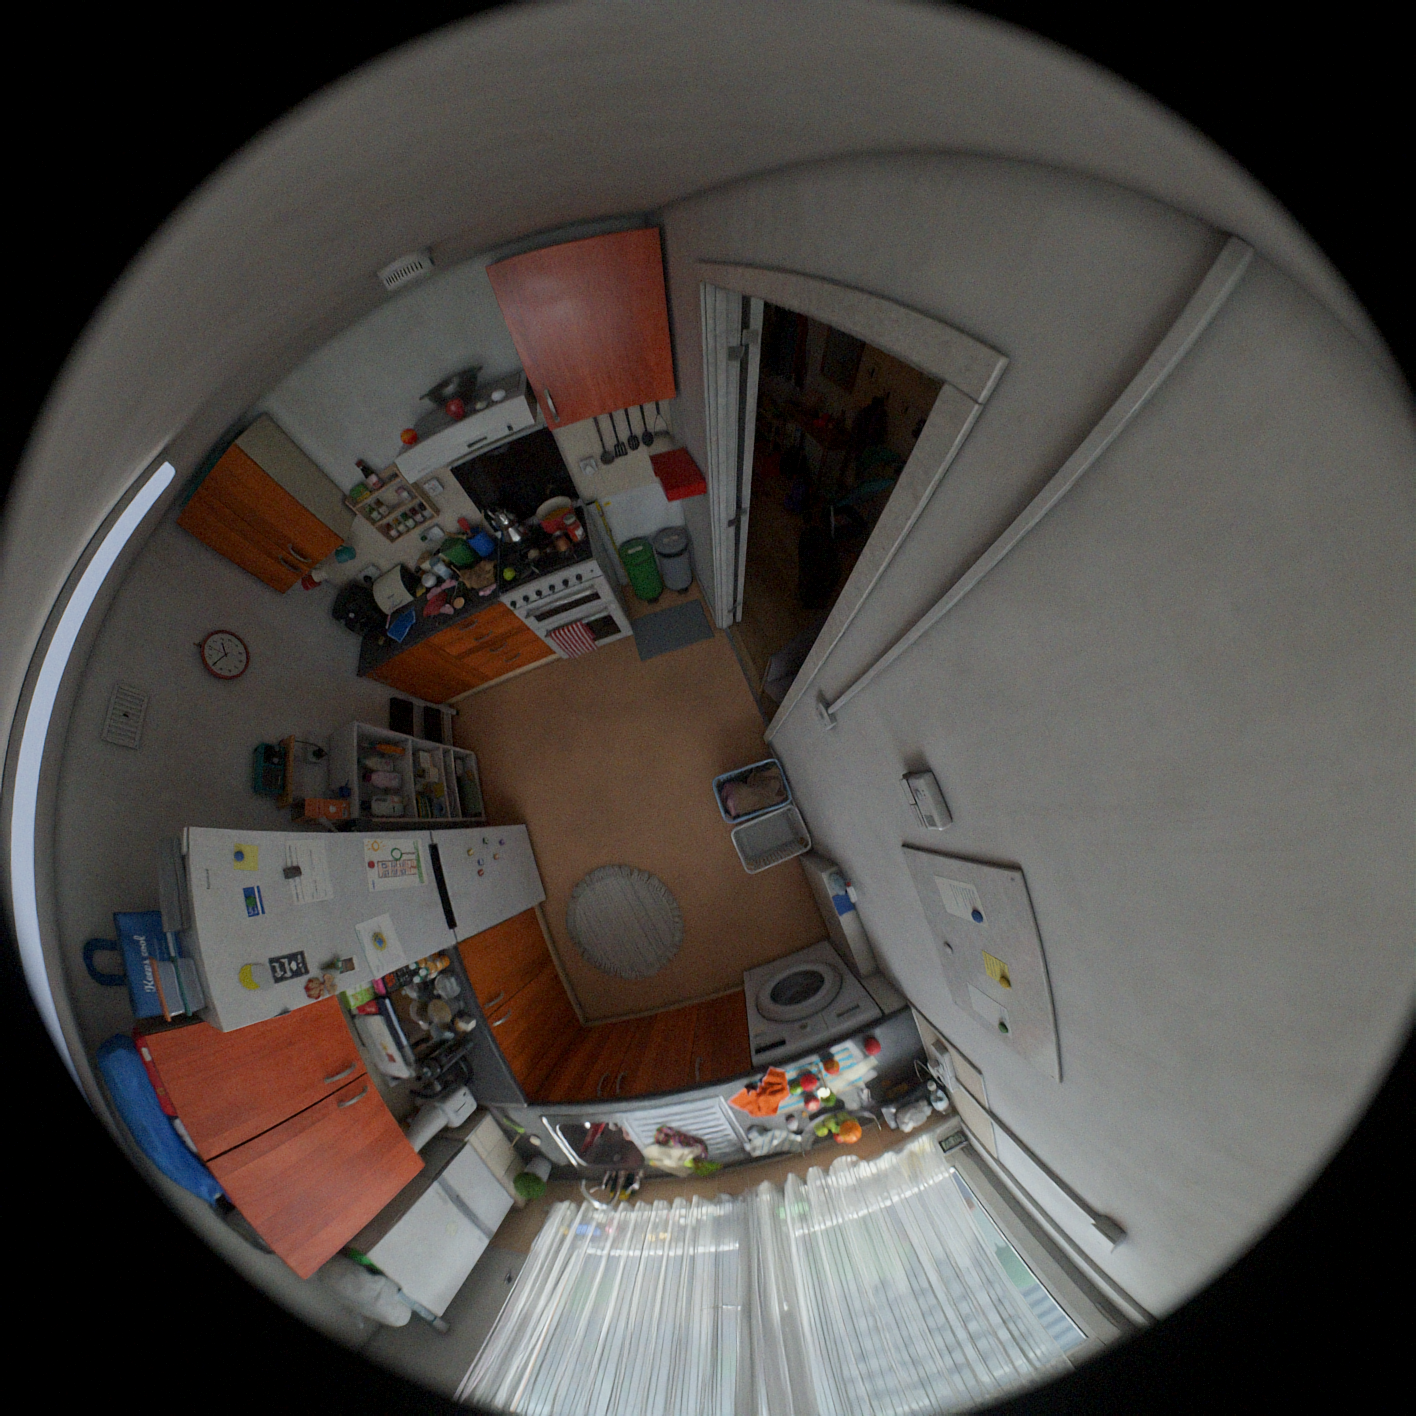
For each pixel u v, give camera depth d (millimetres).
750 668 2331
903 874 793
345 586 1256
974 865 474
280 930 331
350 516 908
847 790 1034
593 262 460
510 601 1526
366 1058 497
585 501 1694
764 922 1823
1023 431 188
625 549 2063
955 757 484
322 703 1058
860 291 215
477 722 2186
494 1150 529
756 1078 840
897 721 629
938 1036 727
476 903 1193
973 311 143
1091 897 249
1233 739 94
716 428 954
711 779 2095
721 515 1374
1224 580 81
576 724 2194
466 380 674
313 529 725
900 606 498
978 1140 445
